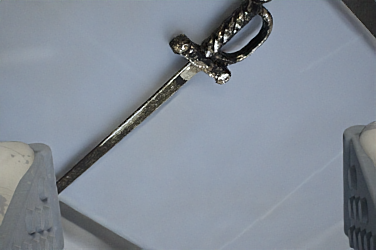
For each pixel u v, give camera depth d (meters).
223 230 0.218
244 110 0.197
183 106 0.190
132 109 0.186
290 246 0.230
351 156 0.129
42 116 0.179
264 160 0.209
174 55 0.182
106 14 0.170
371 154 0.123
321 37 0.193
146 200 0.202
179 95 0.188
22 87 0.173
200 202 0.209
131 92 0.183
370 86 0.207
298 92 0.200
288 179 0.215
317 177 0.219
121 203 0.200
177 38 0.178
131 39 0.176
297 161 0.213
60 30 0.169
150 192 0.201
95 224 0.219
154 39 0.178
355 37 0.196
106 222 0.202
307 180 0.218
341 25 0.193
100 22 0.171
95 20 0.170
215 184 0.207
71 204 0.196
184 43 0.177
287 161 0.211
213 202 0.211
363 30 0.198
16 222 0.115
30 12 0.164
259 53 0.189
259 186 0.213
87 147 0.187
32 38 0.167
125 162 0.194
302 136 0.208
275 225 0.223
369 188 0.116
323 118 0.207
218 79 0.185
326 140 0.212
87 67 0.176
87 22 0.170
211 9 0.178
